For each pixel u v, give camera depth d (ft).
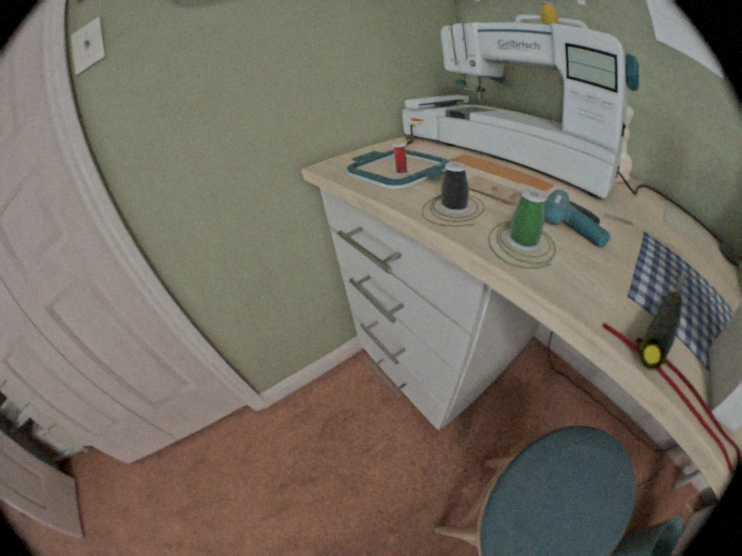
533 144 1.175
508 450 2.159
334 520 1.949
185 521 1.825
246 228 1.882
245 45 1.143
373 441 2.575
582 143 0.904
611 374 0.480
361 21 1.382
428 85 2.016
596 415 2.036
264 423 2.877
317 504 2.097
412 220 1.039
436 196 1.164
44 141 0.644
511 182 1.201
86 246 1.224
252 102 1.412
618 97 0.600
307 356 3.033
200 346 2.085
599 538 0.436
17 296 0.831
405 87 1.922
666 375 0.324
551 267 0.722
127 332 1.724
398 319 1.882
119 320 1.641
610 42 0.423
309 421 2.850
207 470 2.399
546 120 1.291
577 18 0.766
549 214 0.860
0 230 0.559
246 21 1.031
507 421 2.404
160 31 0.762
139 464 2.345
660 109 0.660
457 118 1.545
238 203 1.748
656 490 0.817
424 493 2.047
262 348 2.578
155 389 2.135
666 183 0.933
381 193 1.264
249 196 1.769
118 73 0.765
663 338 0.322
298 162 1.839
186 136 1.293
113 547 1.094
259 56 1.240
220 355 2.291
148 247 1.488
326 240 2.360
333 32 1.359
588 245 0.763
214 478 2.324
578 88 0.774
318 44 1.374
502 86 1.883
